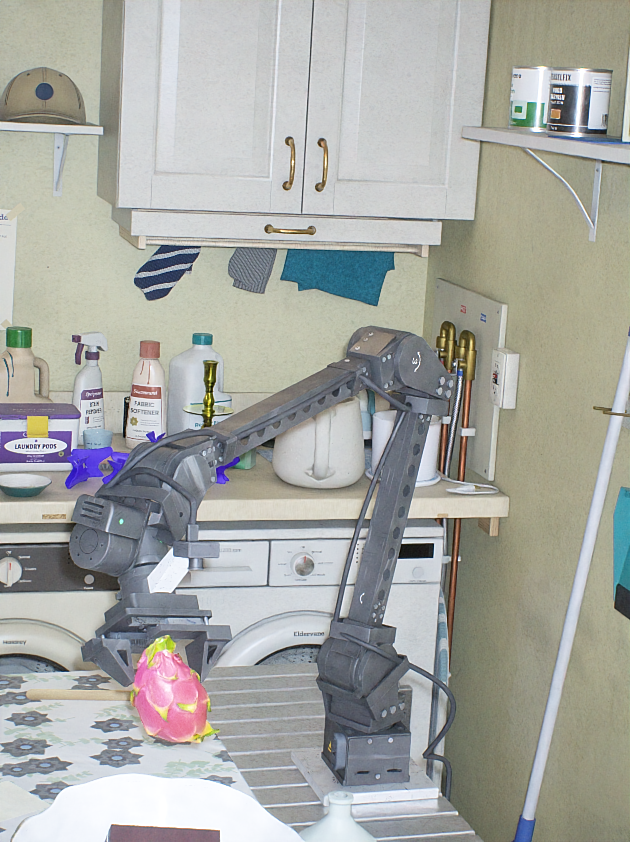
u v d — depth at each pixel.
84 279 4.038
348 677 2.177
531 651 3.603
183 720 1.790
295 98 3.752
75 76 3.938
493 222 3.819
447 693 2.240
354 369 2.072
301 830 2.108
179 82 3.682
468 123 3.863
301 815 2.150
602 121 3.046
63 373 4.071
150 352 3.918
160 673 1.779
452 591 3.949
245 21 3.692
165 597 1.828
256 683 2.595
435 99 3.835
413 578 3.720
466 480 3.977
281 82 3.737
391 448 2.212
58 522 3.474
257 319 4.164
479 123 3.870
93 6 3.916
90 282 4.043
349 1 3.747
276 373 4.204
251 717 2.460
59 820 1.903
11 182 3.950
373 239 3.858
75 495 3.521
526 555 3.630
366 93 3.791
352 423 3.682
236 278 3.987
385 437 3.760
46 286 4.018
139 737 2.362
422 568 3.721
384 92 3.801
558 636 3.468
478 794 3.898
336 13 3.737
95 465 3.689
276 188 3.782
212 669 2.644
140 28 3.637
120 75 3.669
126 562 1.822
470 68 3.838
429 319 4.229
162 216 3.727
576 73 3.017
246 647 3.614
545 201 3.539
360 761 2.204
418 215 3.878
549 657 3.512
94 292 4.050
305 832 1.976
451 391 2.200
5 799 2.143
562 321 3.454
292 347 4.201
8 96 3.767
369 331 2.140
